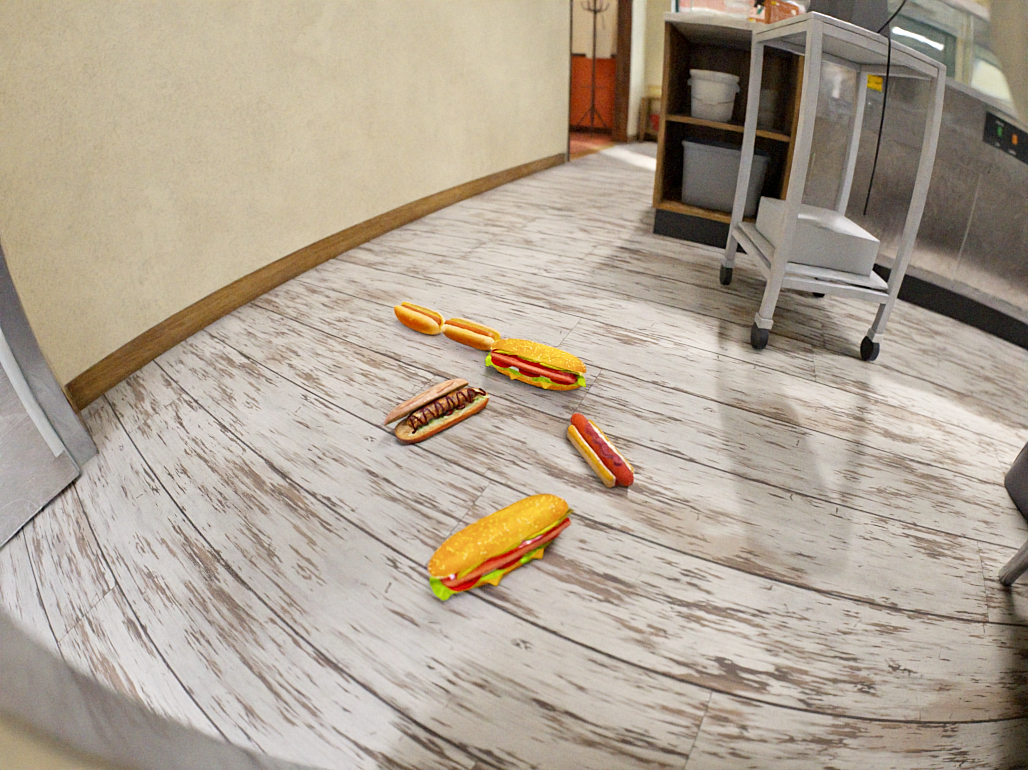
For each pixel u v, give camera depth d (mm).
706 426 800
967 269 1089
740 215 1201
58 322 680
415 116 1687
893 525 553
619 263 1465
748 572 535
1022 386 831
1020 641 268
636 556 576
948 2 730
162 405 820
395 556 574
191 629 419
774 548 562
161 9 635
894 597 443
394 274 1393
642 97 4326
